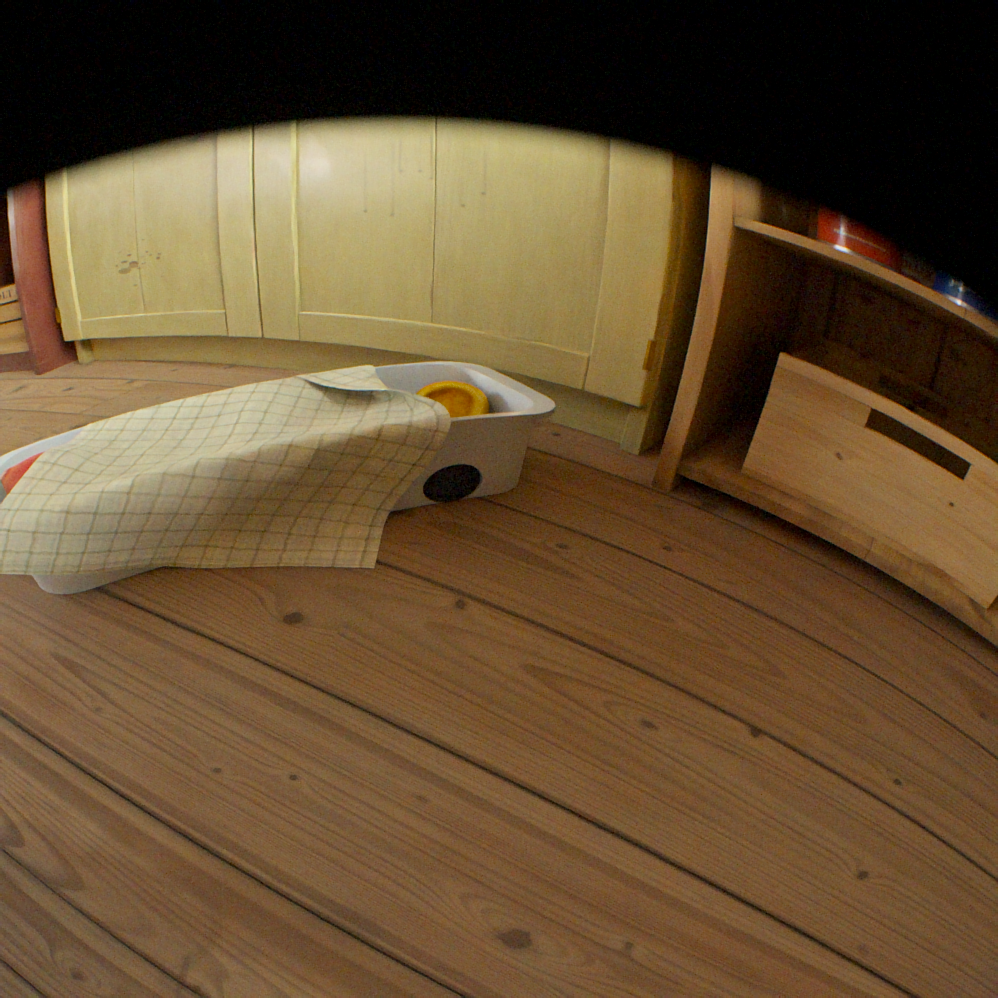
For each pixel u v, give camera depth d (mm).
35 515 419
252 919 390
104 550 474
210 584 525
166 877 402
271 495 498
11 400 826
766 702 470
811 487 523
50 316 756
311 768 439
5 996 360
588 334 499
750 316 415
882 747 453
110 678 478
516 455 545
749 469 552
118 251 537
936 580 501
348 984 372
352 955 380
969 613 483
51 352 856
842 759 446
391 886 401
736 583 537
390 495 540
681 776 438
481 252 426
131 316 709
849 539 521
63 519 429
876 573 566
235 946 382
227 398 513
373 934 386
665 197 224
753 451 527
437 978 374
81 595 525
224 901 395
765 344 528
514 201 315
